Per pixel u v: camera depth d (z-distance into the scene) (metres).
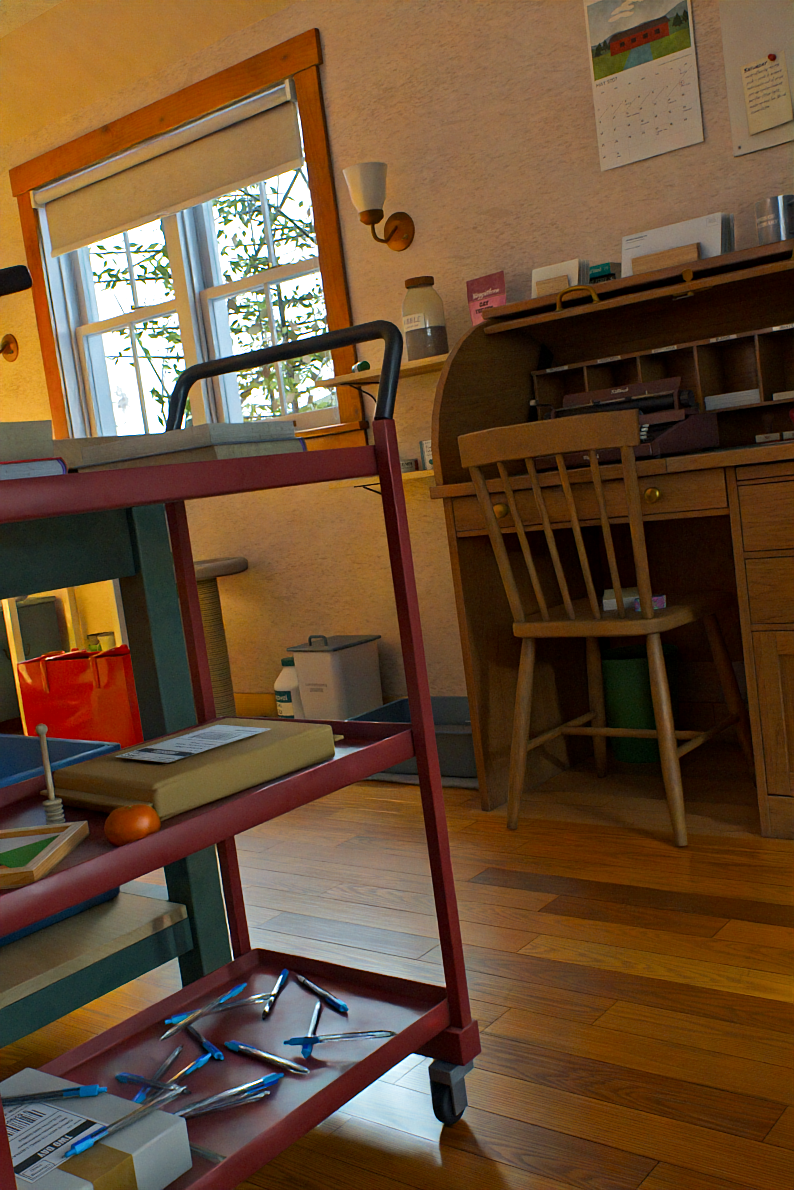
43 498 1.015
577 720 2.743
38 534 1.583
